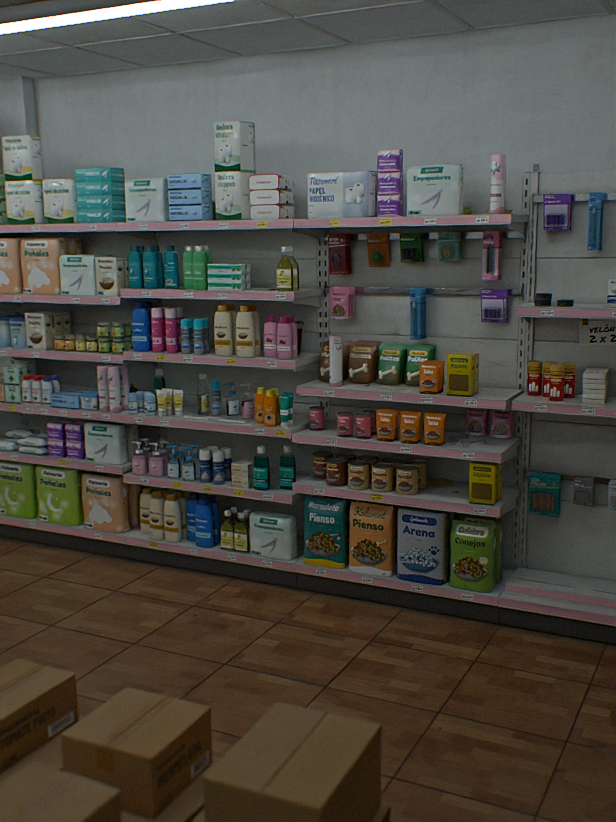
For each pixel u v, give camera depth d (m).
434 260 4.249
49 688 2.381
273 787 1.830
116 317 5.116
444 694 3.451
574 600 3.938
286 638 3.948
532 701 3.394
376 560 4.260
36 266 4.937
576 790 2.851
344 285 4.471
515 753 3.056
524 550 4.292
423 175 3.905
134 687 3.535
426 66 4.279
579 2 3.715
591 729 3.200
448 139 4.291
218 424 4.509
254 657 3.773
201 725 2.216
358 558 4.302
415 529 4.145
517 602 3.975
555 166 4.099
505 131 4.170
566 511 4.185
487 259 4.035
